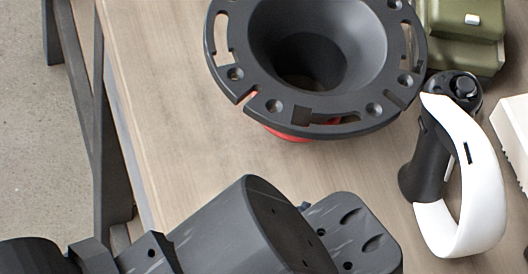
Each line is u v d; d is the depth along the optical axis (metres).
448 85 0.816
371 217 0.464
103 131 1.330
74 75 1.662
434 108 0.797
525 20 1.015
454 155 0.804
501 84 0.974
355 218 0.466
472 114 0.828
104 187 1.462
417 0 0.948
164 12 0.916
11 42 1.910
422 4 0.937
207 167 0.863
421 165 0.859
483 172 0.786
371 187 0.894
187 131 0.872
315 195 0.877
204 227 0.382
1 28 1.917
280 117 0.786
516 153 0.922
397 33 0.846
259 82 0.795
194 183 0.854
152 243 0.375
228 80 0.789
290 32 0.860
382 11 0.852
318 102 0.800
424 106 0.823
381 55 0.837
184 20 0.917
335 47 0.874
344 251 0.457
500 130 0.937
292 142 0.893
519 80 0.981
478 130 0.792
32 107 1.866
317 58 0.898
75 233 1.789
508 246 0.903
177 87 0.887
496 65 0.929
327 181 0.886
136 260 0.377
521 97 0.927
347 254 0.457
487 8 0.913
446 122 0.790
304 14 0.856
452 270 0.880
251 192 0.387
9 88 1.870
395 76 0.828
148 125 0.865
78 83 1.658
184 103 0.882
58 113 1.874
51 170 1.825
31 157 1.825
